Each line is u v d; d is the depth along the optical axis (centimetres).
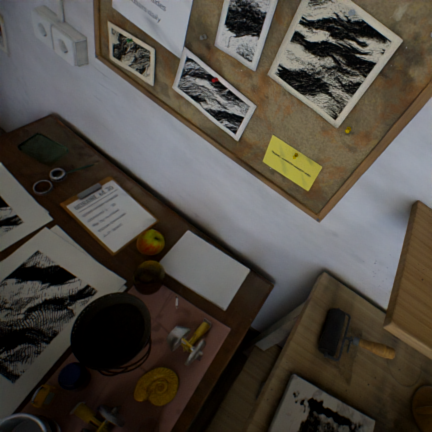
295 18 47.8
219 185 83.3
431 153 53.0
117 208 88.3
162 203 96.7
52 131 93.7
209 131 70.8
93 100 86.6
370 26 44.0
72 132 97.0
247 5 49.7
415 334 38.7
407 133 52.8
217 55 58.0
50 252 72.6
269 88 57.4
